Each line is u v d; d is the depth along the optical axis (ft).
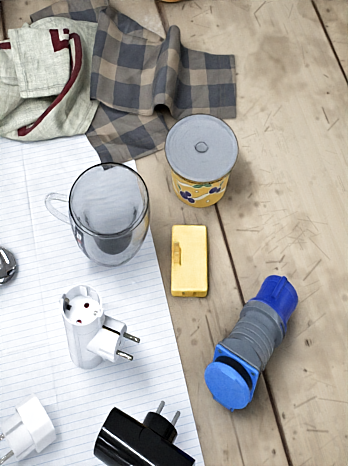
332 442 2.617
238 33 3.616
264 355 2.606
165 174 3.185
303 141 3.289
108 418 2.468
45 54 3.335
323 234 3.048
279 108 3.382
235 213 3.092
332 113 3.373
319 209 3.109
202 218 3.076
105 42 3.452
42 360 2.746
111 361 2.749
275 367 2.754
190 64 3.476
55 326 2.816
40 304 2.861
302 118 3.355
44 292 2.887
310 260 2.985
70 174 3.171
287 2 3.731
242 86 3.445
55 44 3.347
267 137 3.296
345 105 3.398
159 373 2.729
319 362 2.767
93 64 3.398
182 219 3.072
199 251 2.942
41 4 3.692
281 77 3.477
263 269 2.961
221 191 3.074
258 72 3.490
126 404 2.668
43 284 2.904
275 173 3.198
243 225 3.063
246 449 2.599
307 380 2.730
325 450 2.602
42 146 3.243
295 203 3.122
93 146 3.234
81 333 2.533
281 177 3.188
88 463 2.560
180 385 2.707
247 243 3.020
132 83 3.409
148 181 3.165
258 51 3.558
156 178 3.174
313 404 2.685
